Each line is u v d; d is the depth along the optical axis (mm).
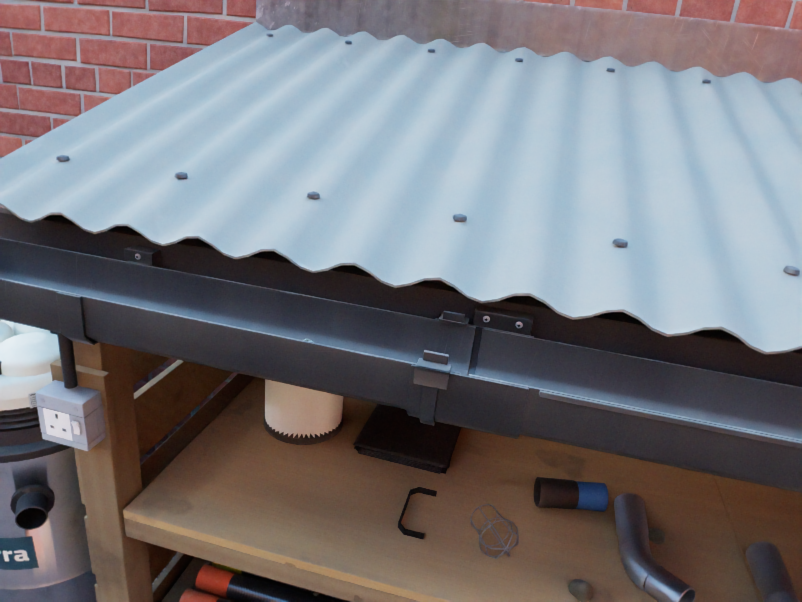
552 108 1049
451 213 749
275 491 1120
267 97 1095
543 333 673
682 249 705
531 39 1340
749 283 670
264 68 1181
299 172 854
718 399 624
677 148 924
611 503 1180
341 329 702
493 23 1347
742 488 1261
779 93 1201
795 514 1195
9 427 1273
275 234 699
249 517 1051
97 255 781
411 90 1110
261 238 708
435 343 679
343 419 1364
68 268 767
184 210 762
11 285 655
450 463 1252
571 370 652
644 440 539
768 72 1251
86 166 846
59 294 638
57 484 1345
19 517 1290
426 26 1382
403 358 688
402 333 685
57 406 897
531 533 1082
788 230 758
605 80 1185
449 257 667
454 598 932
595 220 759
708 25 1248
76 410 889
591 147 947
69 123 947
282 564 985
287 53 1264
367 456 1247
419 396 575
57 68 1655
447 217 744
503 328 661
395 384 581
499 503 1150
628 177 850
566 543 1066
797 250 719
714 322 591
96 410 917
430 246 698
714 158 930
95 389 923
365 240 690
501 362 668
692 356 641
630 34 1290
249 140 922
